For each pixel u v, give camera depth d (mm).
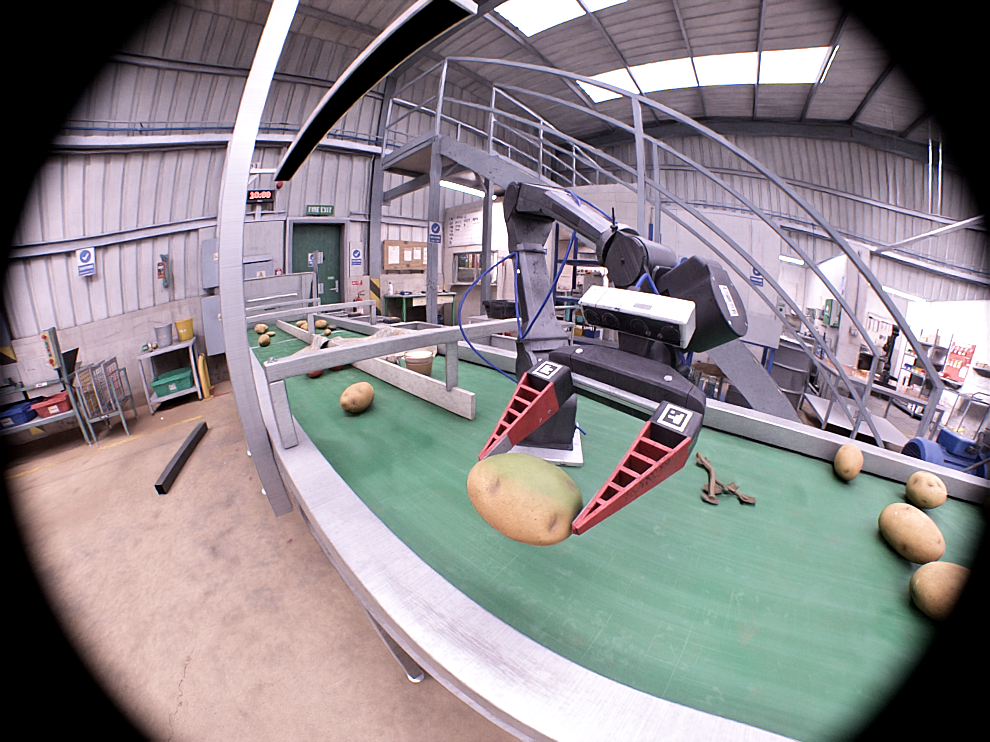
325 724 351
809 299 4061
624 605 216
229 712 248
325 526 239
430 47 2678
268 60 179
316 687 464
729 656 130
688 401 177
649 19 1968
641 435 173
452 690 209
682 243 3574
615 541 299
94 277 1091
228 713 243
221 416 2074
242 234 285
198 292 2426
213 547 838
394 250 4647
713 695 101
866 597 101
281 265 3276
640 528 315
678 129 5038
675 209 3478
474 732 431
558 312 8346
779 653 108
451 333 559
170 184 1576
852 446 299
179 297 2207
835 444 354
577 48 3094
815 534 222
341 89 648
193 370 2190
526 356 451
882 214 2244
